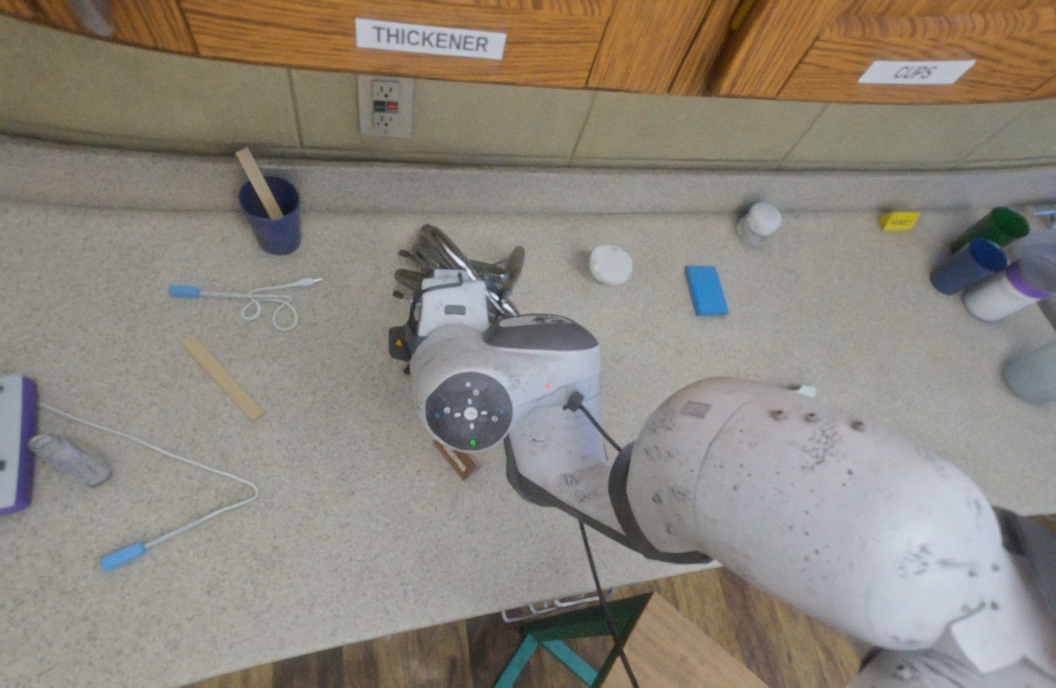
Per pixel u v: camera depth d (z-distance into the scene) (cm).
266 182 86.3
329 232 95.1
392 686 150.6
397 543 78.3
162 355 81.2
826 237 122.4
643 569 84.8
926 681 27.0
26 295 80.8
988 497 104.6
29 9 34.5
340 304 90.4
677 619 85.5
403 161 92.4
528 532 83.0
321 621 72.7
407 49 38.3
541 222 106.4
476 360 49.8
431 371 50.1
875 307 117.4
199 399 80.0
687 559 42.4
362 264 94.1
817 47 44.9
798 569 28.6
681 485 34.4
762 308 110.5
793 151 108.9
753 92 47.6
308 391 83.8
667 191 108.5
